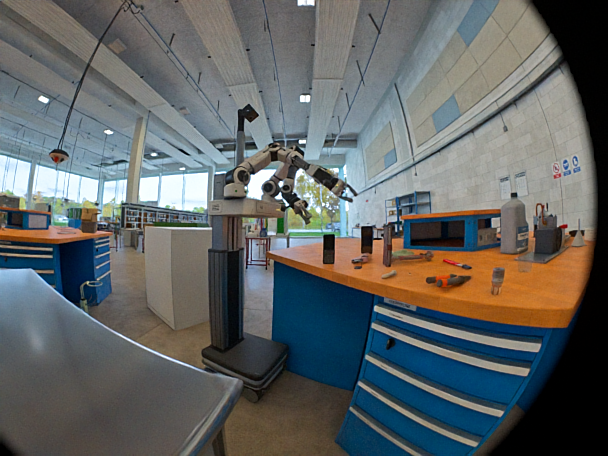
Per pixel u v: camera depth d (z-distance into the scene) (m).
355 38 4.577
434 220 0.933
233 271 1.208
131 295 2.420
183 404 0.138
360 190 11.925
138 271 3.795
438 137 4.059
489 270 0.348
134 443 0.070
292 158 1.026
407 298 0.403
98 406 0.097
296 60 6.054
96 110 6.884
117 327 1.506
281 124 11.165
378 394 0.391
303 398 0.841
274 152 1.079
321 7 3.080
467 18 1.363
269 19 4.335
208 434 0.107
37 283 0.337
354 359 0.874
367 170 10.397
